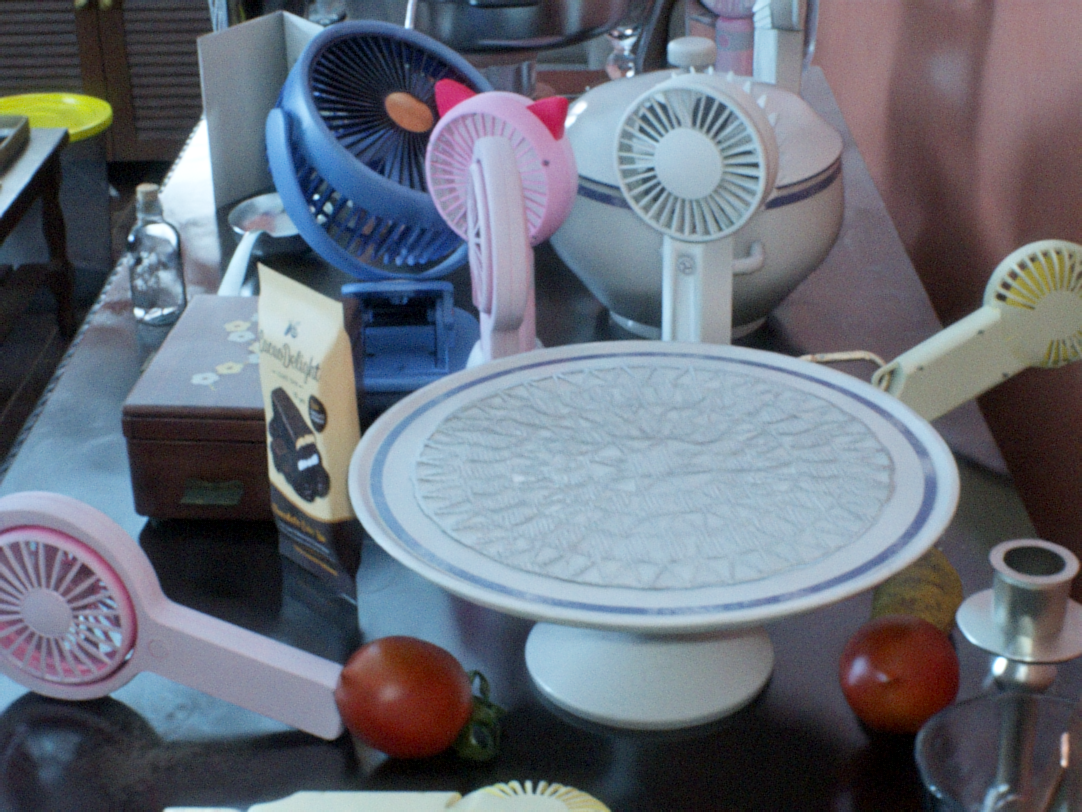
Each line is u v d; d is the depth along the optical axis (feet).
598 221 4.178
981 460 3.855
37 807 2.883
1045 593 2.325
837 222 4.304
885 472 3.029
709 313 3.751
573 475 3.026
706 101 3.592
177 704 3.124
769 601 2.681
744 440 3.127
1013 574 2.330
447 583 2.727
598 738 3.017
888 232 5.050
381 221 4.139
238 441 3.569
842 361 3.991
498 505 2.941
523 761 2.965
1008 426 4.875
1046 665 2.395
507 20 5.279
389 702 2.832
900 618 2.919
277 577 3.487
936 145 5.763
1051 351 3.897
